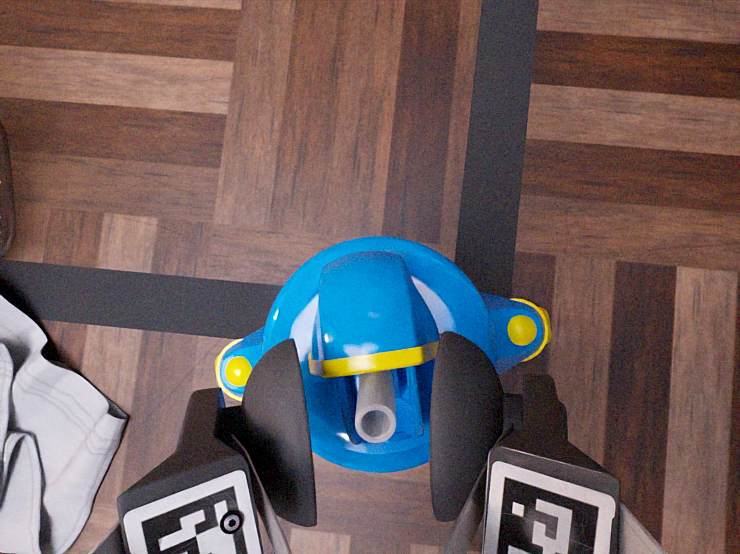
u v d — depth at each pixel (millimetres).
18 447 274
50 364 268
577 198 275
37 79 297
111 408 277
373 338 120
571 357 268
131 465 275
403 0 290
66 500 267
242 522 84
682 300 268
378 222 279
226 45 293
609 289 270
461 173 279
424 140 282
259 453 101
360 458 150
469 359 106
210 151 288
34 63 298
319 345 129
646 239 271
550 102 280
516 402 109
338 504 268
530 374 111
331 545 266
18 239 289
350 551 265
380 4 290
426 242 277
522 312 163
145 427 276
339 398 125
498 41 284
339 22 290
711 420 262
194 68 292
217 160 287
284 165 285
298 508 101
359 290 125
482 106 282
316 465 270
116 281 284
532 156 278
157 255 284
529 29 284
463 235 276
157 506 77
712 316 266
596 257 272
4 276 287
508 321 161
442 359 104
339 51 289
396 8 289
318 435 151
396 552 264
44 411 276
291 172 284
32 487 270
